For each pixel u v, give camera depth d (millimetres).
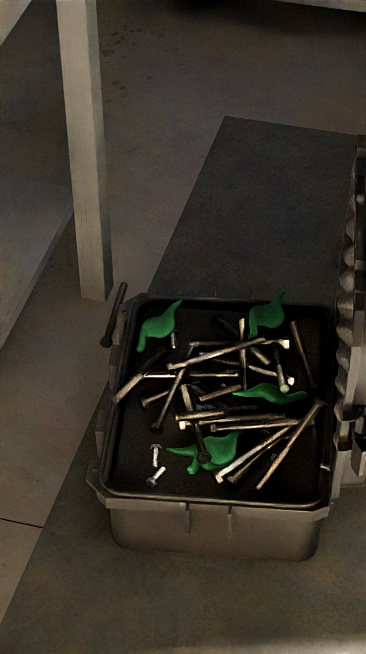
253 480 1920
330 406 2003
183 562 1972
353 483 1839
